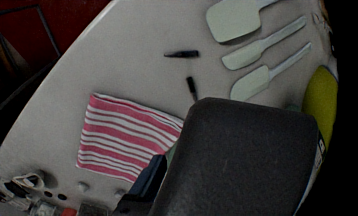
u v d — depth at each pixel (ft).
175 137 0.879
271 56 0.655
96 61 0.851
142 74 0.843
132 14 0.721
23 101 5.589
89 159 1.135
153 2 0.681
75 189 1.548
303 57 0.575
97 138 1.039
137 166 1.110
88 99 0.964
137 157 1.069
